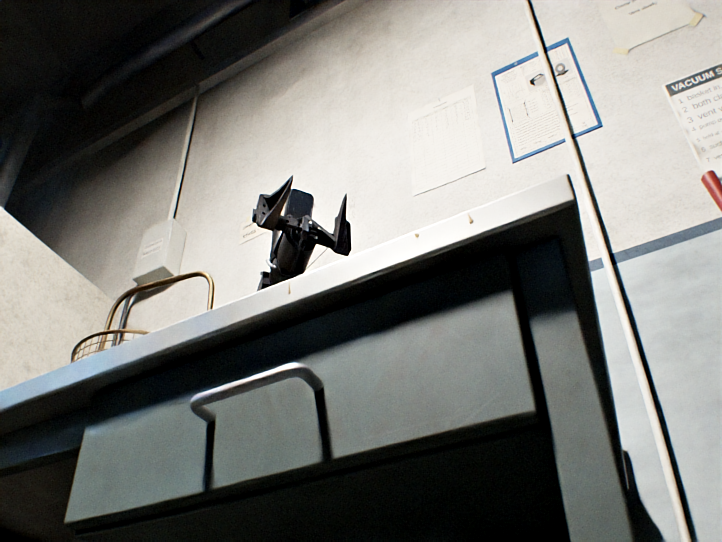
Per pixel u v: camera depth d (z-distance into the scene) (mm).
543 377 412
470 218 474
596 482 363
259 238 1744
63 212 2470
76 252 2241
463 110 1582
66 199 2519
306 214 966
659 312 1067
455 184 1468
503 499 509
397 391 452
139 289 944
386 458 446
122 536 569
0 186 2036
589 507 358
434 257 481
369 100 1816
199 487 501
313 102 1962
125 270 2009
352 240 1548
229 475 491
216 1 2297
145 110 2473
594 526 351
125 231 2139
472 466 450
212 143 2150
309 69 2077
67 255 2265
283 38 2216
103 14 3108
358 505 513
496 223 460
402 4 1992
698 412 952
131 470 550
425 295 484
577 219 450
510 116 1487
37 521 987
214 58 2492
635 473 957
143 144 2415
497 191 1391
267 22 2418
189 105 2388
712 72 1251
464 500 509
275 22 2383
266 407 508
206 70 2379
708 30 1319
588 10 1544
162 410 570
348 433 455
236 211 1868
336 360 496
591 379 396
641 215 1180
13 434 708
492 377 420
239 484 483
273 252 973
